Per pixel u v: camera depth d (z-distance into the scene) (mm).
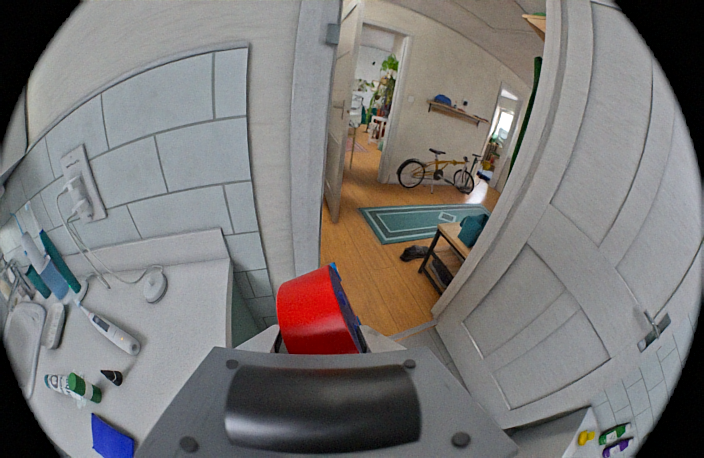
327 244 1710
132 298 241
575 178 379
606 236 284
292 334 135
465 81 2028
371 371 60
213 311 273
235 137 242
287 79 220
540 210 534
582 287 371
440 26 1436
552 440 274
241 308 416
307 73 212
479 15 893
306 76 215
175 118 186
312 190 336
